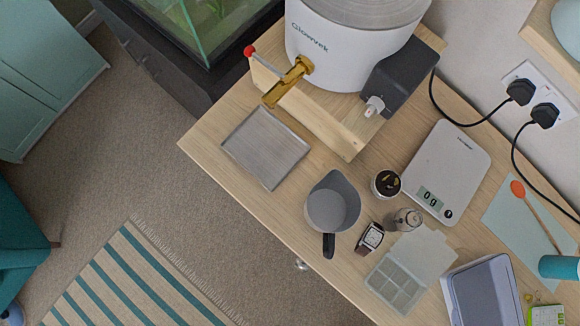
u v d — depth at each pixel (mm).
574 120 480
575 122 481
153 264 1332
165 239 1357
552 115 484
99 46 1550
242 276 1331
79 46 1249
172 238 1359
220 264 1339
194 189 1403
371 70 442
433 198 600
